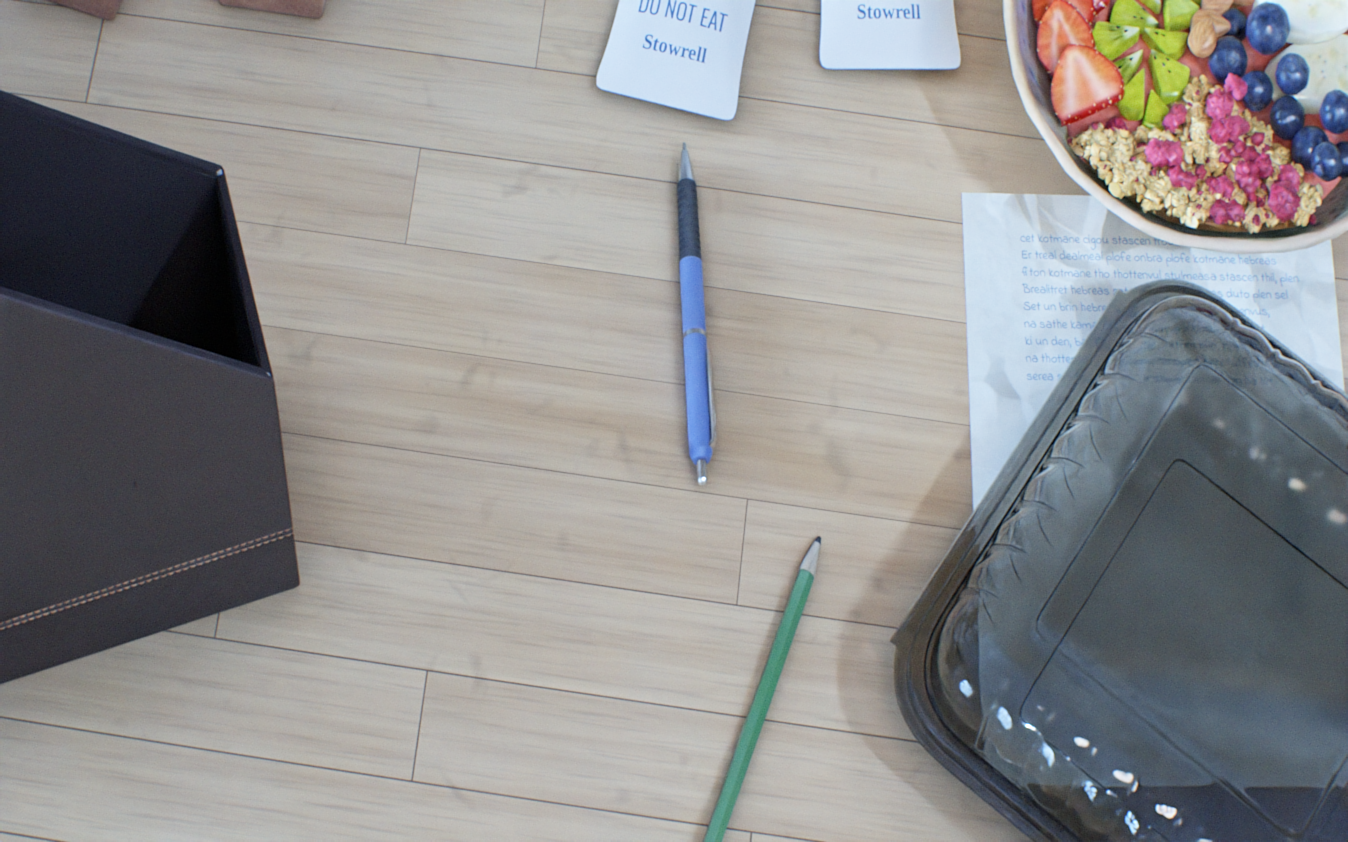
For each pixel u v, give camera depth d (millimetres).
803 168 1531
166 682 1418
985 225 1520
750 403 1480
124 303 1398
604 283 1503
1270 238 1455
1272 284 1512
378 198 1518
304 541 1447
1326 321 1505
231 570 1409
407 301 1497
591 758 1409
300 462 1462
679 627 1435
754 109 1543
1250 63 1504
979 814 1403
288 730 1410
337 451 1465
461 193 1520
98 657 1421
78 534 1350
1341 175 1476
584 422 1474
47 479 1314
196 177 1350
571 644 1430
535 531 1452
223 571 1407
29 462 1302
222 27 1554
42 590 1371
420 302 1497
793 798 1404
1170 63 1495
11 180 1310
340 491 1457
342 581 1439
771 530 1455
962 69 1555
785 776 1408
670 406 1478
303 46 1551
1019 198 1527
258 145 1528
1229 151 1469
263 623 1430
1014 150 1538
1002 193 1528
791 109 1543
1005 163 1535
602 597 1440
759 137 1537
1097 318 1502
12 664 1405
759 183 1527
